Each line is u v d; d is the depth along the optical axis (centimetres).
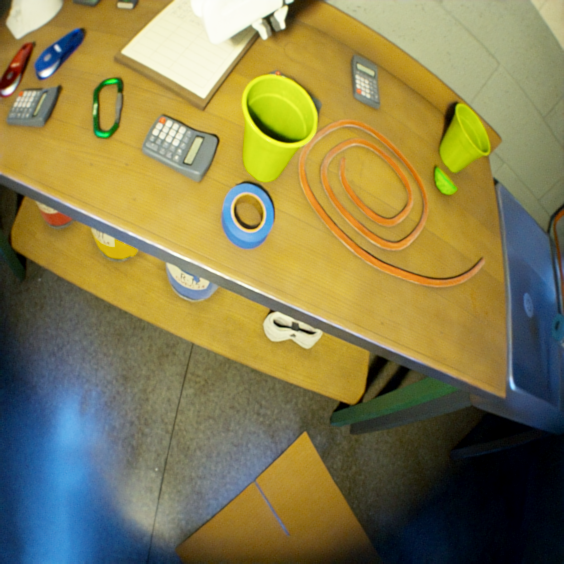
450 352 61.8
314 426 141.2
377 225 64.3
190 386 131.5
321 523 129.4
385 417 120.9
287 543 123.3
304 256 57.7
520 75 64.6
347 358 131.5
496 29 59.0
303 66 71.5
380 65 80.6
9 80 47.2
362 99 72.7
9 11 54.1
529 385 88.7
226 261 53.6
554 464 147.4
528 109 70.9
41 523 94.7
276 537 123.0
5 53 50.7
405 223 66.8
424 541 139.0
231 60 64.3
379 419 124.6
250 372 140.0
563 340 72.8
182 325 117.0
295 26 75.7
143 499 113.6
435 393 84.0
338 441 142.3
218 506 121.4
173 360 132.2
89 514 104.3
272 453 133.3
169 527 113.4
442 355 61.0
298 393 143.3
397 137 73.9
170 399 127.8
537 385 90.4
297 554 122.9
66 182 48.9
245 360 120.2
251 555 118.1
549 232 100.5
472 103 80.1
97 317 127.0
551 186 85.4
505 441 120.6
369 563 128.9
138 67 57.7
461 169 76.4
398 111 77.2
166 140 54.9
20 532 88.5
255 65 67.4
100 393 119.6
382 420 122.3
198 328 118.4
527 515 154.9
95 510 105.7
